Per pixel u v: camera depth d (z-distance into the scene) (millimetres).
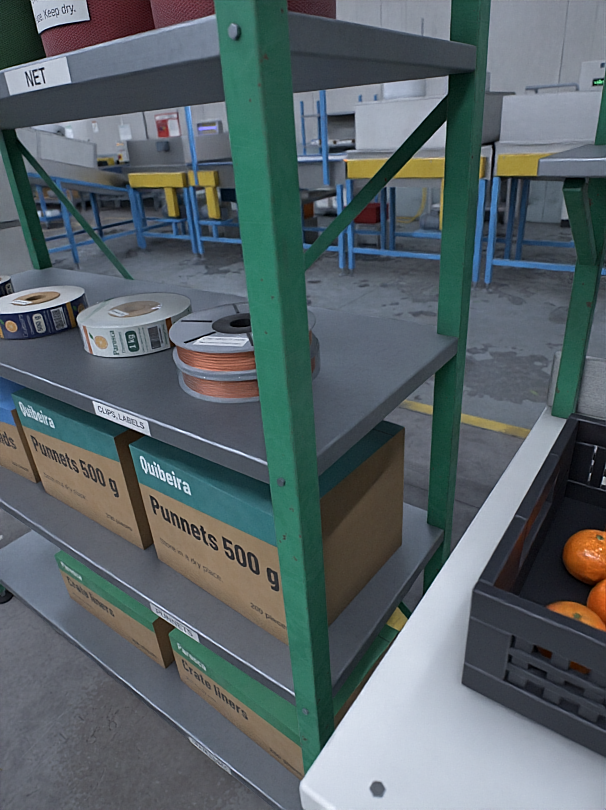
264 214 438
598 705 356
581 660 347
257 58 384
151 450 882
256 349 509
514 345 3262
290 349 494
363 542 881
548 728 390
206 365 704
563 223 6353
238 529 784
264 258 457
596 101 3383
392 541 975
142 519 1027
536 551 529
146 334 867
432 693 436
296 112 8118
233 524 788
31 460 1256
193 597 934
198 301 1141
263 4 374
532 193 6669
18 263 3223
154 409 705
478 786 371
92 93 596
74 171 5826
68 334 1005
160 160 5860
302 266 480
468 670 415
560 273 4608
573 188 530
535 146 3694
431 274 4840
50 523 1142
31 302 1021
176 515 897
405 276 4836
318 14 538
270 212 434
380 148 4338
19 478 1305
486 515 626
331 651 820
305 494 575
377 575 952
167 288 1255
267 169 418
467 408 2606
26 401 1091
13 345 971
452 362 884
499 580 394
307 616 650
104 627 1381
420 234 4410
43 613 1434
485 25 680
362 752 398
